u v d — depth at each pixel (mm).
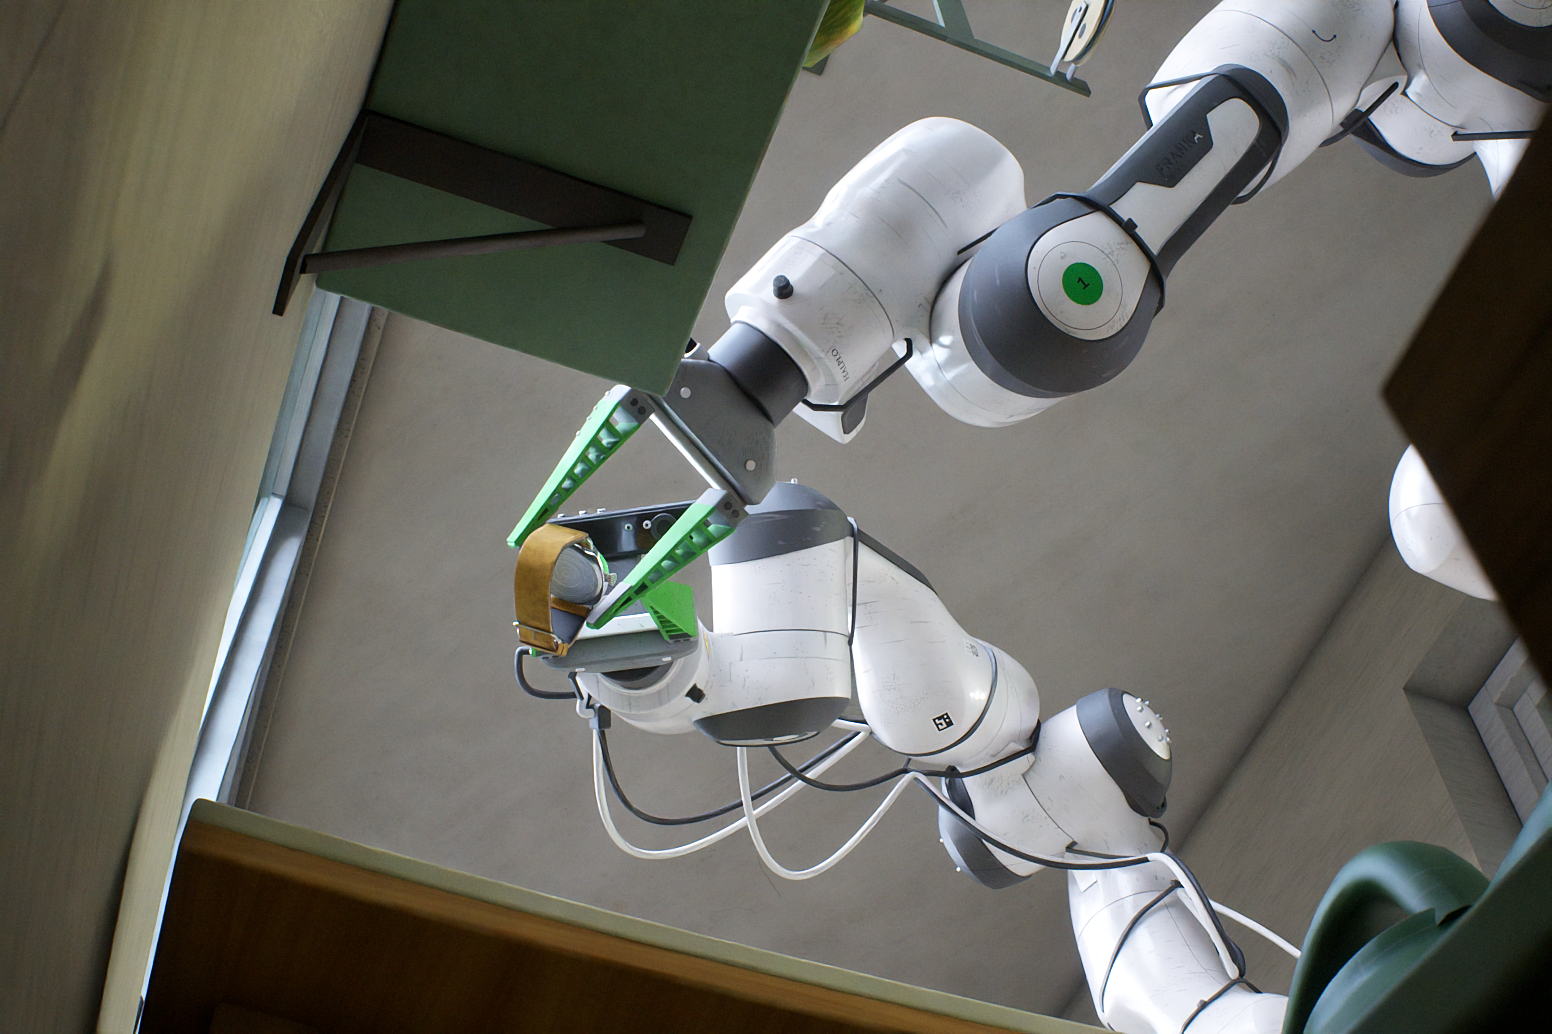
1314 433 2773
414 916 695
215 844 680
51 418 282
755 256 2589
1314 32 1085
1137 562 2898
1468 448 120
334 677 2985
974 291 956
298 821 3162
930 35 1613
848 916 3318
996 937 3361
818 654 1257
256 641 2311
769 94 760
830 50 1052
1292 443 2782
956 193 1027
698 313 817
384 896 693
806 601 1263
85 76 229
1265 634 2986
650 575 1014
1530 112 1099
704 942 738
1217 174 1001
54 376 274
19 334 240
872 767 3118
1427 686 2710
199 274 412
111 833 599
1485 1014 253
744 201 787
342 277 801
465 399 2703
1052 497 2825
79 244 262
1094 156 2516
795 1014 730
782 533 1268
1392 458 2802
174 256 363
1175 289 2632
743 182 782
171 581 569
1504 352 119
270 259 574
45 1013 524
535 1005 724
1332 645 2950
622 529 1167
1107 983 1452
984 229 1047
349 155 720
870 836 3208
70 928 539
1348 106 1117
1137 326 959
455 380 2685
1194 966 1421
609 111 762
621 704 1200
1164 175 986
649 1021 730
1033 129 2492
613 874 3244
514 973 713
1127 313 952
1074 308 937
